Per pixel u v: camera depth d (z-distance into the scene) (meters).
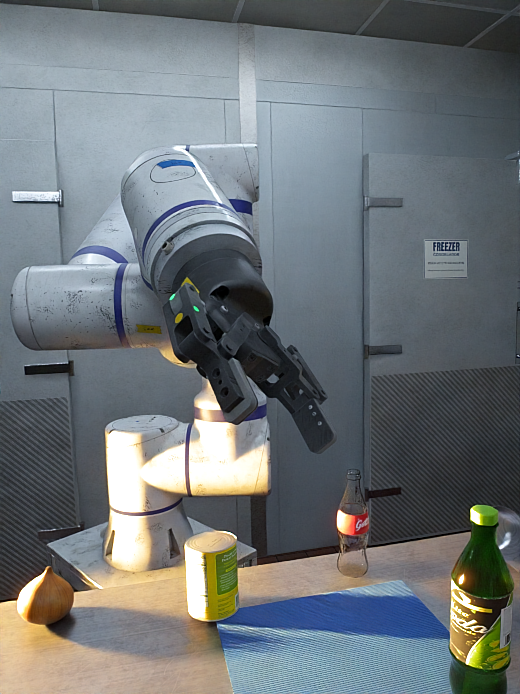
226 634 0.688
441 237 2.580
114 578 1.004
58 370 2.200
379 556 0.887
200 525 1.227
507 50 2.643
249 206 1.055
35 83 2.145
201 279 0.388
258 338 0.385
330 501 2.664
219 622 0.714
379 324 2.546
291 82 2.402
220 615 0.715
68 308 0.548
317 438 0.367
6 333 2.144
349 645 0.660
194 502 2.491
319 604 0.750
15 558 2.240
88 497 2.368
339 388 2.613
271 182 2.426
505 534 0.893
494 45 2.585
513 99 2.693
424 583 0.802
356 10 2.236
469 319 2.665
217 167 1.017
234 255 0.408
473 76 2.625
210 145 1.039
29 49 2.130
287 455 2.582
